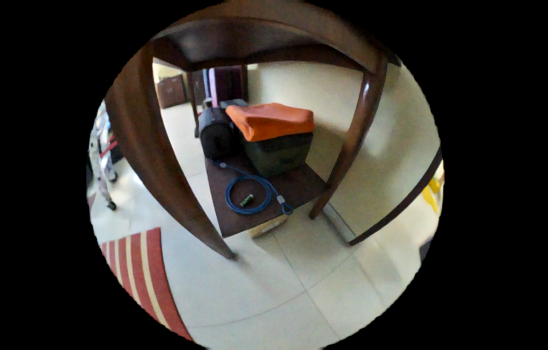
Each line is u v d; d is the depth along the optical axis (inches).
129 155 2.99
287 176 17.18
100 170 13.60
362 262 16.31
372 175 13.21
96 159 11.52
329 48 8.42
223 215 12.79
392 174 10.36
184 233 20.02
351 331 6.10
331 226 22.28
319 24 2.46
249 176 16.93
